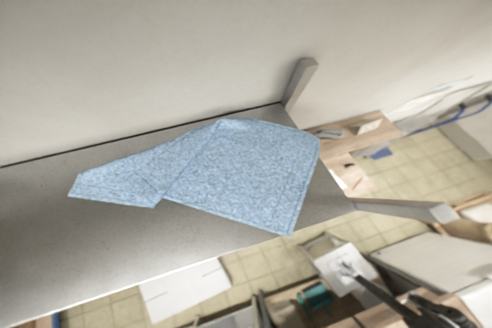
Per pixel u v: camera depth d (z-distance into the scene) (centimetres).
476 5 33.4
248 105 46.6
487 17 38.4
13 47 18.6
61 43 19.5
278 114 46.5
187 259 33.0
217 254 33.4
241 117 46.0
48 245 33.7
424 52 45.9
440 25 36.4
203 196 37.3
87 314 165.7
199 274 170.9
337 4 24.7
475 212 182.9
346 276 137.2
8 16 16.1
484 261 130.8
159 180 37.6
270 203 36.9
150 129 44.1
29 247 33.5
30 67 21.1
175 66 27.1
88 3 16.8
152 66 25.9
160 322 164.0
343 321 113.1
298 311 156.8
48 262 32.6
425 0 28.6
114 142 42.6
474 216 180.1
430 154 236.7
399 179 222.2
